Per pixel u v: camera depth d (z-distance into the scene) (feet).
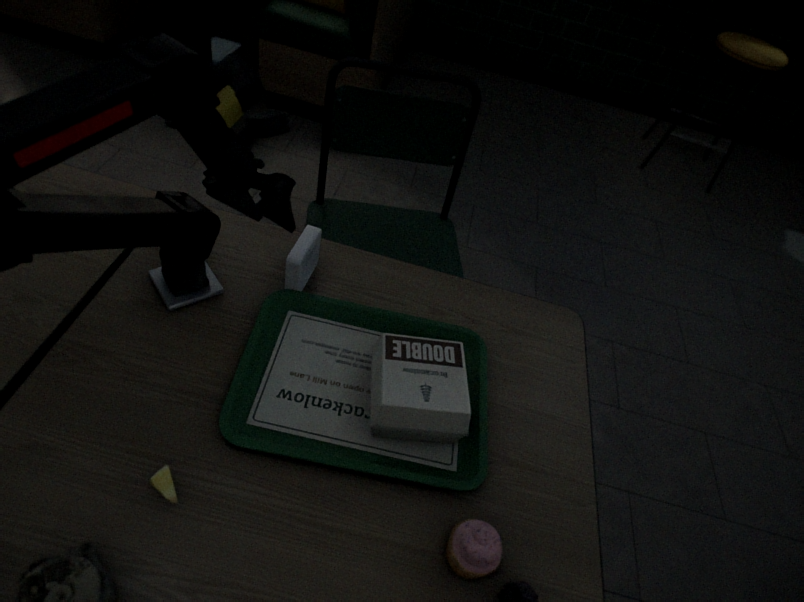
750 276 7.927
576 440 2.472
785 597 4.726
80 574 1.688
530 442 2.418
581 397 2.647
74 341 2.326
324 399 2.353
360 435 2.270
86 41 8.398
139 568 1.799
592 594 2.021
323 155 4.473
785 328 7.261
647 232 8.199
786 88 10.209
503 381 2.622
